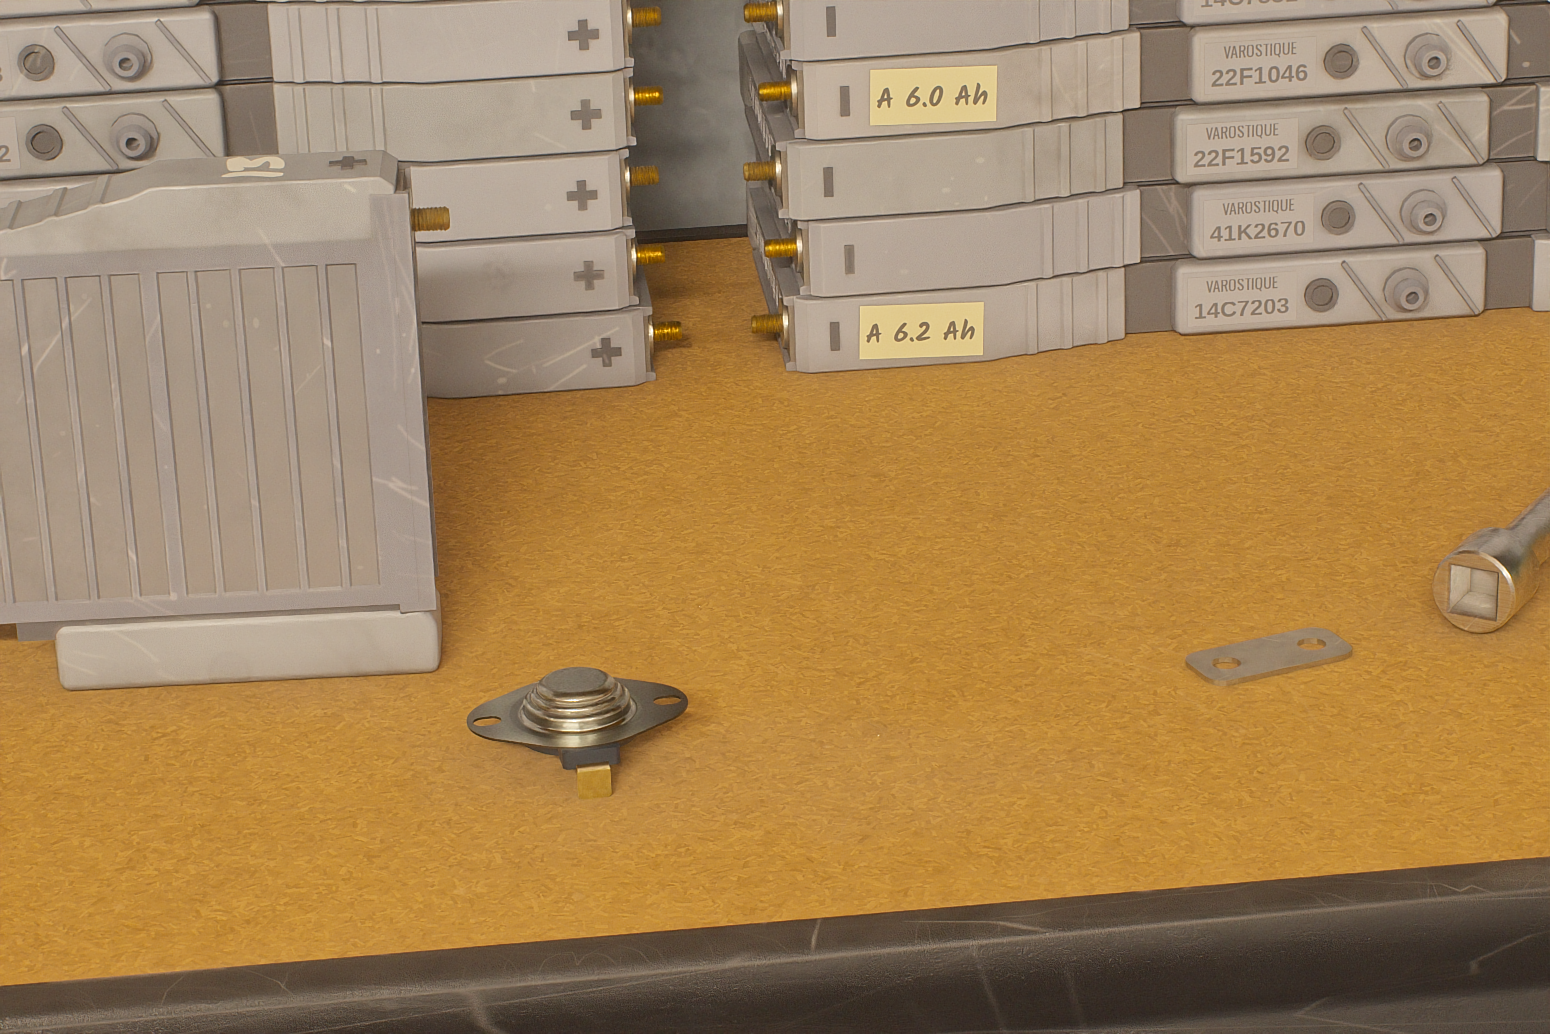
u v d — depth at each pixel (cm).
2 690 80.9
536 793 75.7
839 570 85.1
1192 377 95.2
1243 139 95.7
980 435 92.1
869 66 93.3
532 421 94.0
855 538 86.7
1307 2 94.7
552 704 75.8
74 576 79.5
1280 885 70.9
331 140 93.6
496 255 94.2
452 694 79.9
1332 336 97.5
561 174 93.8
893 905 71.0
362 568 79.8
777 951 69.6
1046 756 76.4
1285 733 76.9
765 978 69.6
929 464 90.6
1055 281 96.4
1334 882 71.0
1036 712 78.2
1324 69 95.3
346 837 74.2
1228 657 80.0
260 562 79.6
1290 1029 71.4
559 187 93.9
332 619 80.2
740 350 98.0
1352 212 96.6
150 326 77.6
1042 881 71.6
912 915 70.4
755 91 100.3
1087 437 91.8
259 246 77.1
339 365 78.2
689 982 69.5
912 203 94.7
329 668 80.5
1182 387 94.6
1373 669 79.5
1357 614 82.0
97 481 78.8
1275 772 75.4
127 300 77.4
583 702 75.8
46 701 80.3
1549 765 75.2
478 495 89.8
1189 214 96.6
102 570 79.5
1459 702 77.9
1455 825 73.1
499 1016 69.3
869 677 80.0
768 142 97.3
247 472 78.9
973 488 89.1
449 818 74.8
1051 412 93.3
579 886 72.1
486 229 94.1
